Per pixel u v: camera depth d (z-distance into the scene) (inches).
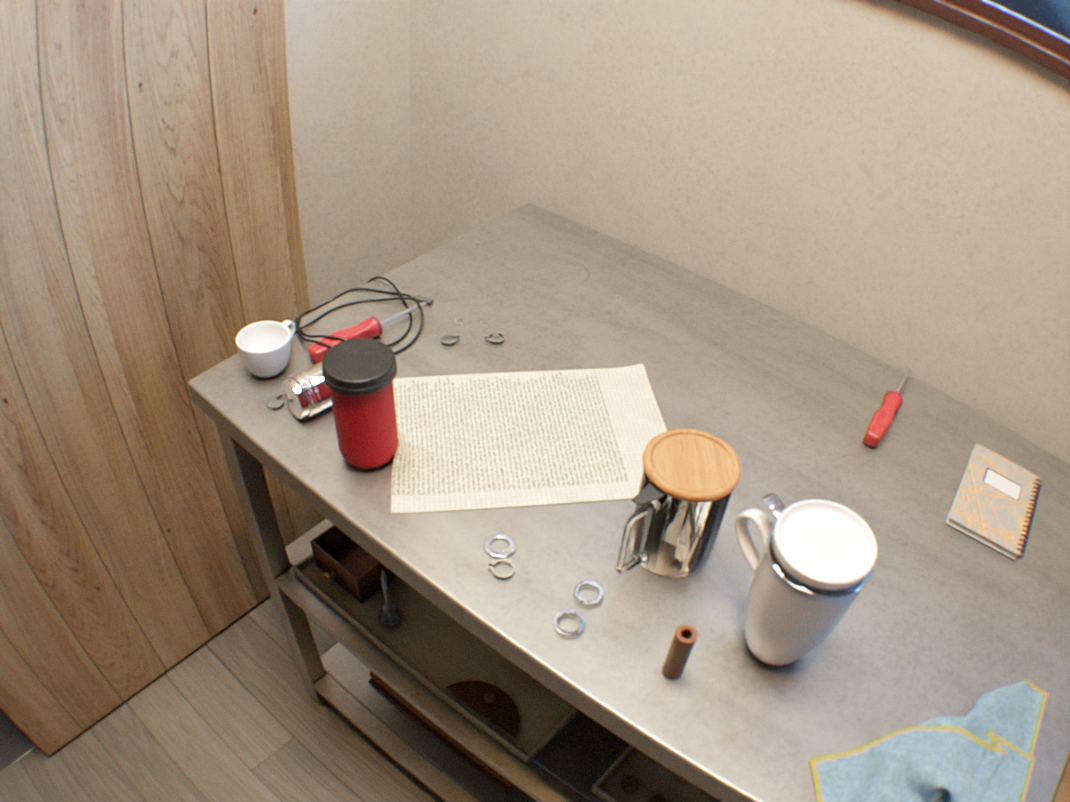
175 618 54.39
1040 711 22.47
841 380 37.69
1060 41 24.82
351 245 55.56
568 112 44.94
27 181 31.14
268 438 32.51
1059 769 20.20
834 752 22.42
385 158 54.01
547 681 25.45
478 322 39.71
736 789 21.58
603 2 39.34
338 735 53.97
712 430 34.38
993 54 27.09
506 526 29.65
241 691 55.86
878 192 35.04
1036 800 19.37
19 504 38.58
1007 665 24.54
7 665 40.60
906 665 25.00
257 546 43.39
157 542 49.92
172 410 46.50
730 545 29.38
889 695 24.05
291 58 43.34
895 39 30.21
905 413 35.98
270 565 43.81
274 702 55.53
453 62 48.57
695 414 35.15
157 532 49.57
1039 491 31.96
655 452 26.57
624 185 45.11
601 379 36.67
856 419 35.44
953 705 23.44
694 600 27.35
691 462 26.28
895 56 30.71
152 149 36.94
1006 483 31.77
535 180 49.38
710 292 43.13
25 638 41.74
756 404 35.91
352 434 29.79
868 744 22.29
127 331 41.11
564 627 26.28
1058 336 31.49
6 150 29.03
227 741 52.15
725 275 43.68
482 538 29.14
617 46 40.38
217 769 50.04
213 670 56.99
